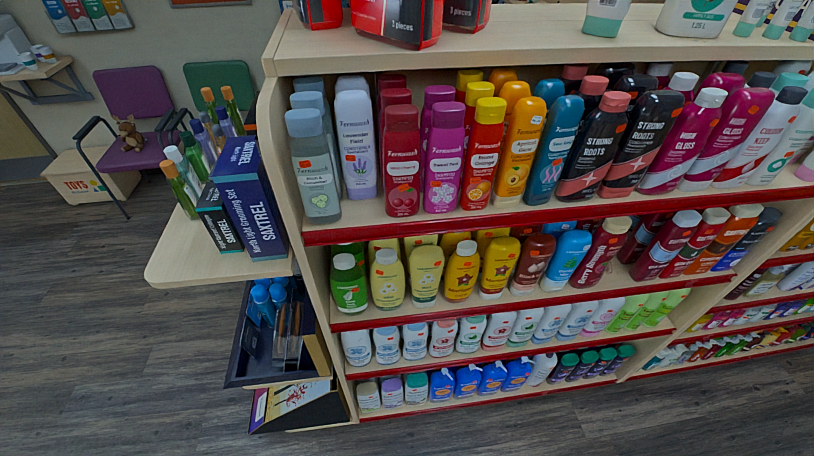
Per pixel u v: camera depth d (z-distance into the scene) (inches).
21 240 91.94
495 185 25.75
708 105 22.71
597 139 23.19
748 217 32.53
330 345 36.72
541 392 60.26
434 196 24.88
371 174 25.84
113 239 92.41
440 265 30.92
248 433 55.36
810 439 58.31
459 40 23.72
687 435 59.35
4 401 62.28
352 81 23.36
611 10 23.44
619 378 61.30
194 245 28.88
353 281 30.77
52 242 91.48
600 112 22.26
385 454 57.66
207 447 57.99
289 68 21.56
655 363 60.62
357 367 44.10
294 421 53.25
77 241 91.80
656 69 26.32
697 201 28.60
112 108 92.20
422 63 22.48
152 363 68.27
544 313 42.18
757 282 46.71
